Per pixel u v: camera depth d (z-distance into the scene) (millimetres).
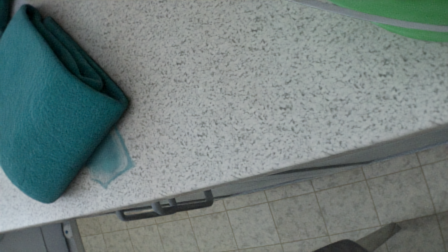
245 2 338
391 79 274
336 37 296
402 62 270
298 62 311
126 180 398
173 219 1568
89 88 377
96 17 436
